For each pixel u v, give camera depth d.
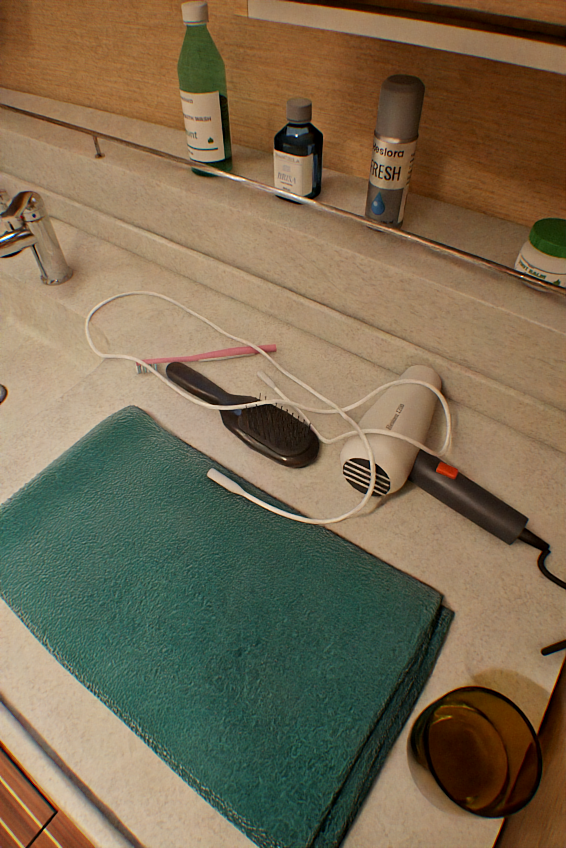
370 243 0.582
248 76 0.686
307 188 0.625
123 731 0.390
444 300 0.539
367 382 0.632
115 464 0.530
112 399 0.617
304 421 0.548
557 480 0.536
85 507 0.498
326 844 0.330
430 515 0.512
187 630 0.422
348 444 0.495
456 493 0.487
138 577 0.452
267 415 0.558
